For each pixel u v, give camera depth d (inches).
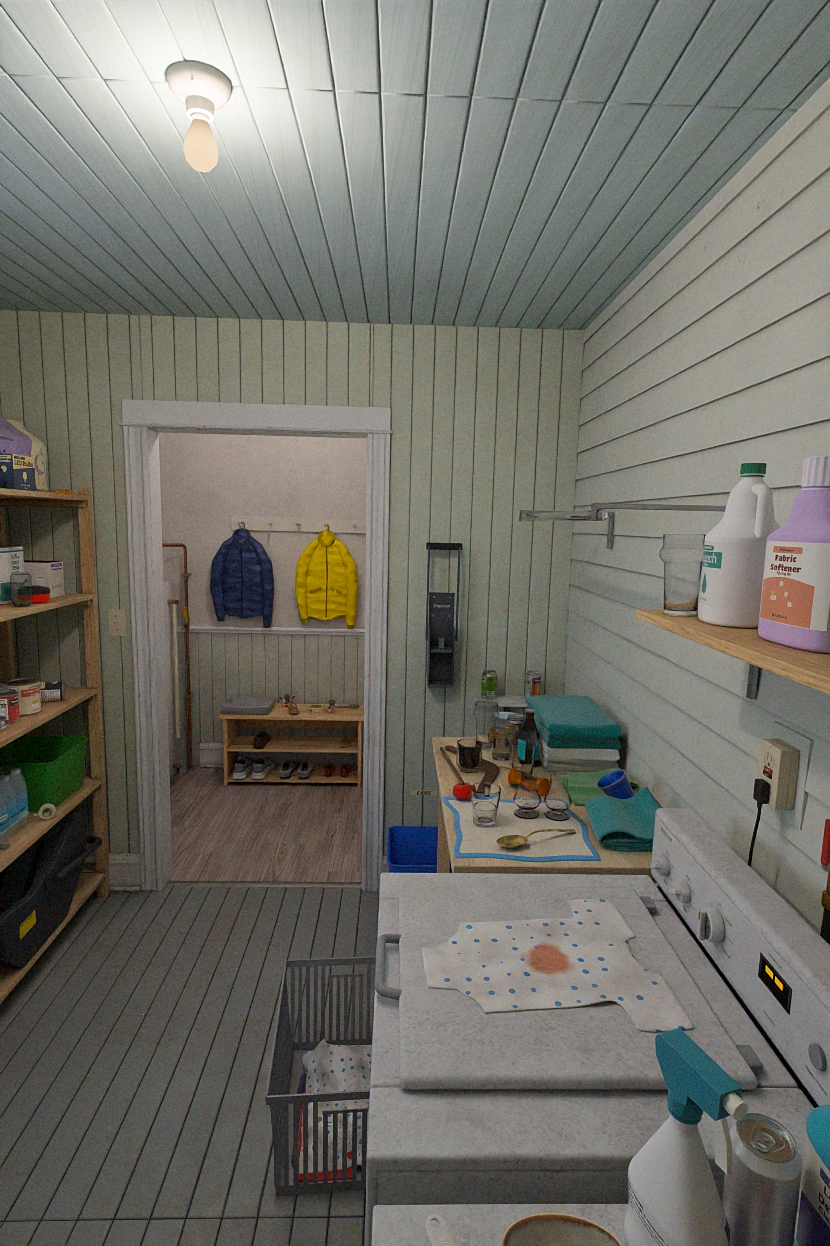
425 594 116.65
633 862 63.32
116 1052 85.57
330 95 51.57
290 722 180.57
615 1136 34.20
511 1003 41.94
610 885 58.00
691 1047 26.39
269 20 44.06
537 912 52.05
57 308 106.40
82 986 97.30
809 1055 36.26
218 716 182.18
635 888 57.63
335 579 174.58
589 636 104.51
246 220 73.30
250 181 64.86
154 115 54.72
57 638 116.11
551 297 95.43
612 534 93.92
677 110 52.45
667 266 77.23
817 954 38.92
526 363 111.40
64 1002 94.06
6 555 96.68
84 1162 71.10
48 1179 69.24
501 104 52.16
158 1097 79.09
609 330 97.84
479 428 112.78
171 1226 64.88
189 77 48.57
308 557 173.03
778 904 44.00
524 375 111.67
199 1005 94.02
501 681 119.35
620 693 89.57
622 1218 30.20
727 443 61.92
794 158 52.51
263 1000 95.28
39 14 44.10
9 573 97.49
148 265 87.27
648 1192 26.85
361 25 44.23
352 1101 75.91
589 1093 36.73
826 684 31.81
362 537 176.07
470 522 115.08
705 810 64.65
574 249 78.84
